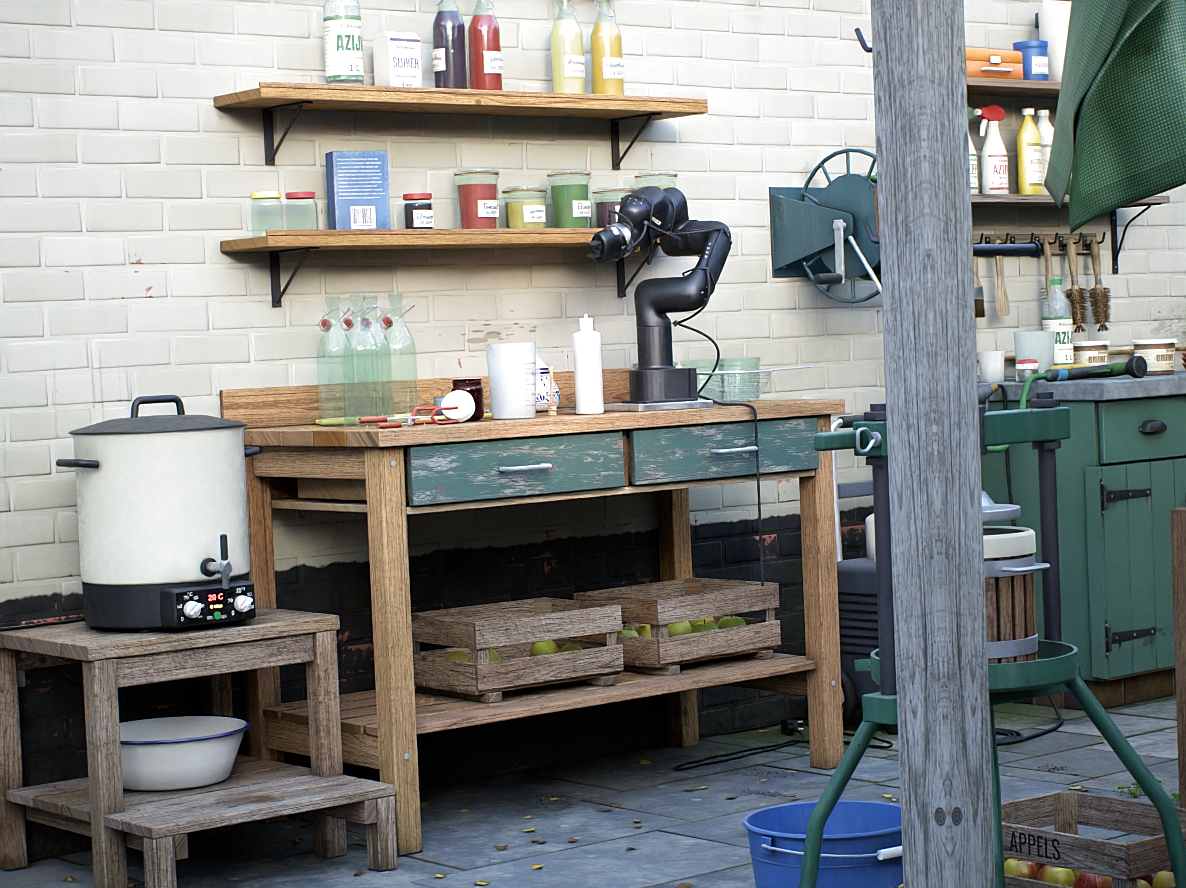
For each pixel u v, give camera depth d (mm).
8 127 5145
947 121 2873
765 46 6527
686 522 6257
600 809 5489
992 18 7097
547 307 6061
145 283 5351
